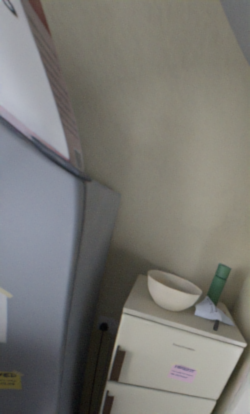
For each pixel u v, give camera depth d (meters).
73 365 1.181
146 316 0.948
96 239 0.947
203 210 1.306
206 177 1.224
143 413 1.205
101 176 1.141
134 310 0.928
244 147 1.191
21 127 0.702
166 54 1.055
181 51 1.060
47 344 0.869
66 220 0.689
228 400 1.338
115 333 1.513
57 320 0.832
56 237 0.705
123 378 1.074
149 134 1.107
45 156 0.640
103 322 1.479
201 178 1.222
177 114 1.100
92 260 0.987
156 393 1.155
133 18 1.031
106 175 1.142
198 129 1.129
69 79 1.048
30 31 0.666
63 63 1.039
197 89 1.089
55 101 0.691
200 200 1.277
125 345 0.992
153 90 1.071
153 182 1.188
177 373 1.118
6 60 0.675
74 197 0.668
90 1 1.018
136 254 1.354
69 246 0.723
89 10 1.021
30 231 0.691
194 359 1.097
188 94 1.088
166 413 1.236
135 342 0.994
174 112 1.096
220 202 1.302
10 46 0.671
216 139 1.155
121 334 0.964
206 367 1.135
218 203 1.302
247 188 1.289
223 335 1.084
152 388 1.154
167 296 0.986
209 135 1.144
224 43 1.076
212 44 1.070
